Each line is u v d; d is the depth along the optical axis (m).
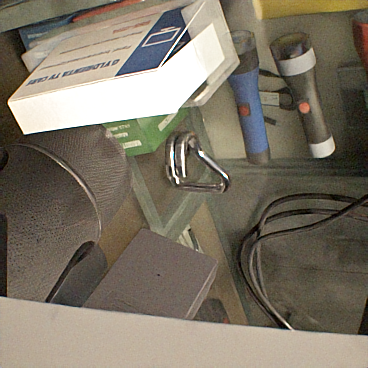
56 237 0.241
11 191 0.235
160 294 0.297
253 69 0.494
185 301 0.296
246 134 0.544
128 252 0.318
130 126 0.521
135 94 0.196
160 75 0.187
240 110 0.522
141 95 0.195
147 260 0.315
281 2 0.550
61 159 0.262
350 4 0.517
